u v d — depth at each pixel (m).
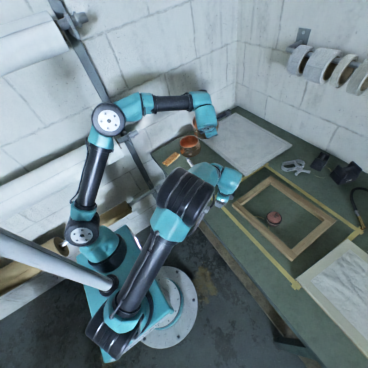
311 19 0.806
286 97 1.094
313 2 0.771
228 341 1.285
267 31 0.989
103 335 0.519
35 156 0.987
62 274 0.582
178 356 1.284
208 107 0.731
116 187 1.400
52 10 0.711
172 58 1.045
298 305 0.666
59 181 0.899
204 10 0.981
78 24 0.648
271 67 1.076
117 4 0.795
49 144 0.987
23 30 0.573
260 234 0.839
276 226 0.848
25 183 0.854
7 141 0.886
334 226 0.805
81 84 0.900
